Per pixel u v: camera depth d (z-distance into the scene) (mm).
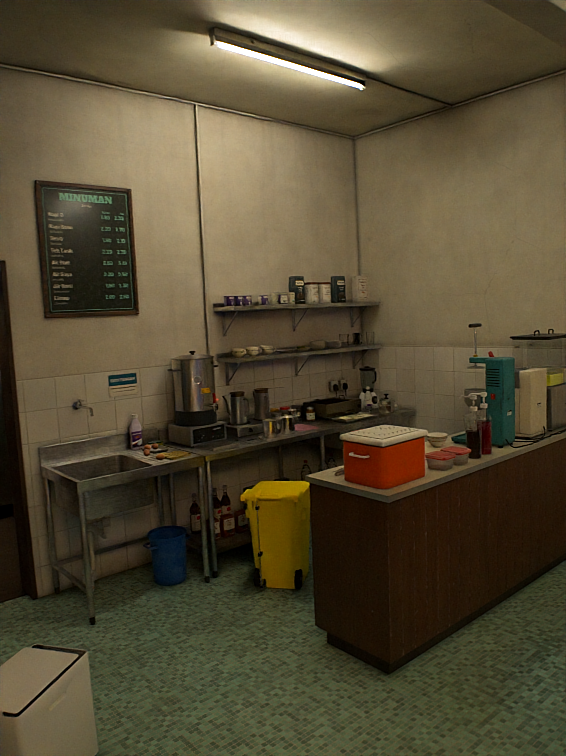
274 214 4989
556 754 2288
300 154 5138
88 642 3307
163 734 2530
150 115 4224
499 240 4580
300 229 5180
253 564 4290
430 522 2988
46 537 3895
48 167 3790
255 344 4930
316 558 3173
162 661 3096
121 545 4203
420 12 3197
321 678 2891
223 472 4781
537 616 3358
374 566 2865
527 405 3719
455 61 3875
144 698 2787
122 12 3050
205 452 4040
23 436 3773
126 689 2862
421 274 5153
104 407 4114
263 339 4981
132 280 4198
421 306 5188
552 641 3093
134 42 3402
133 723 2608
